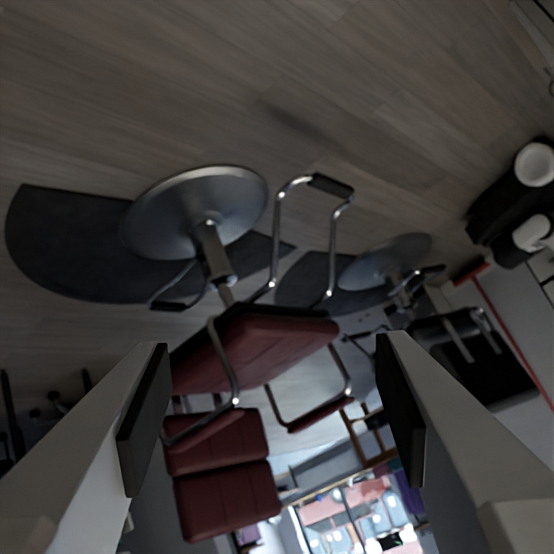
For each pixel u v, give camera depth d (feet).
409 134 7.296
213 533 5.849
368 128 6.866
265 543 33.323
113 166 5.830
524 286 12.116
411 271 11.639
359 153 7.269
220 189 6.690
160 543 10.331
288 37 5.177
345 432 28.522
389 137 7.194
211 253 6.747
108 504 0.249
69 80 4.708
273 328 5.617
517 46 6.473
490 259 12.612
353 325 13.480
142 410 0.292
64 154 5.426
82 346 9.216
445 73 6.455
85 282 7.510
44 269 6.905
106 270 7.445
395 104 6.638
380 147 7.321
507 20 6.014
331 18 5.156
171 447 5.518
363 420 21.692
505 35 6.225
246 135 6.175
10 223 5.972
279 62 5.411
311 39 5.297
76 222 6.350
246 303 5.598
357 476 32.094
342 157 7.210
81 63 4.607
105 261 7.252
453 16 5.680
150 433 0.306
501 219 9.450
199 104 5.516
